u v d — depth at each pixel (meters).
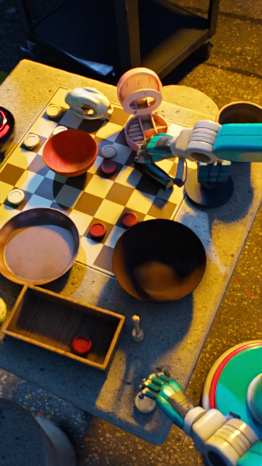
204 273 0.840
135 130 1.047
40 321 0.862
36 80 1.169
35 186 1.014
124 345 0.837
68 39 2.041
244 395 1.337
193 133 0.786
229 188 0.972
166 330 0.846
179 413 0.676
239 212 0.955
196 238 0.880
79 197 0.994
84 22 2.090
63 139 1.029
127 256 0.902
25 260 0.923
